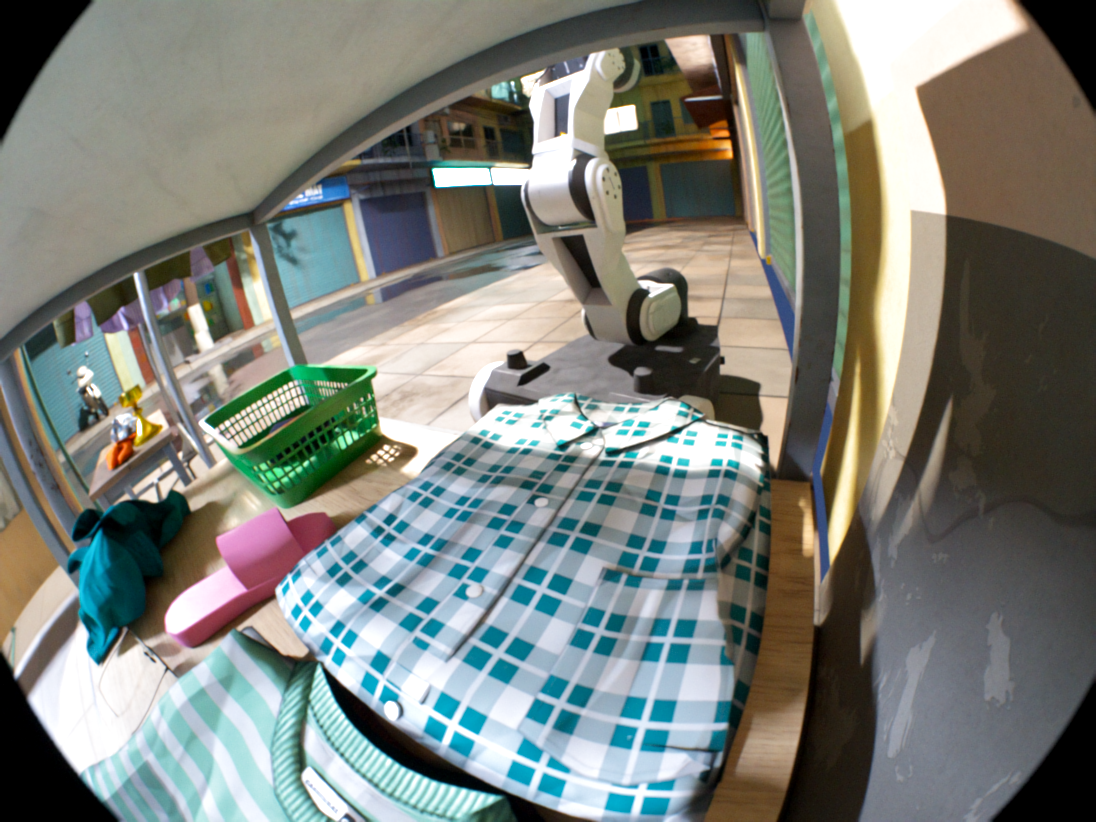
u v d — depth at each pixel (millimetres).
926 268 212
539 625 185
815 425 302
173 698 96
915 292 241
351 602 206
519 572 219
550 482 301
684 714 121
